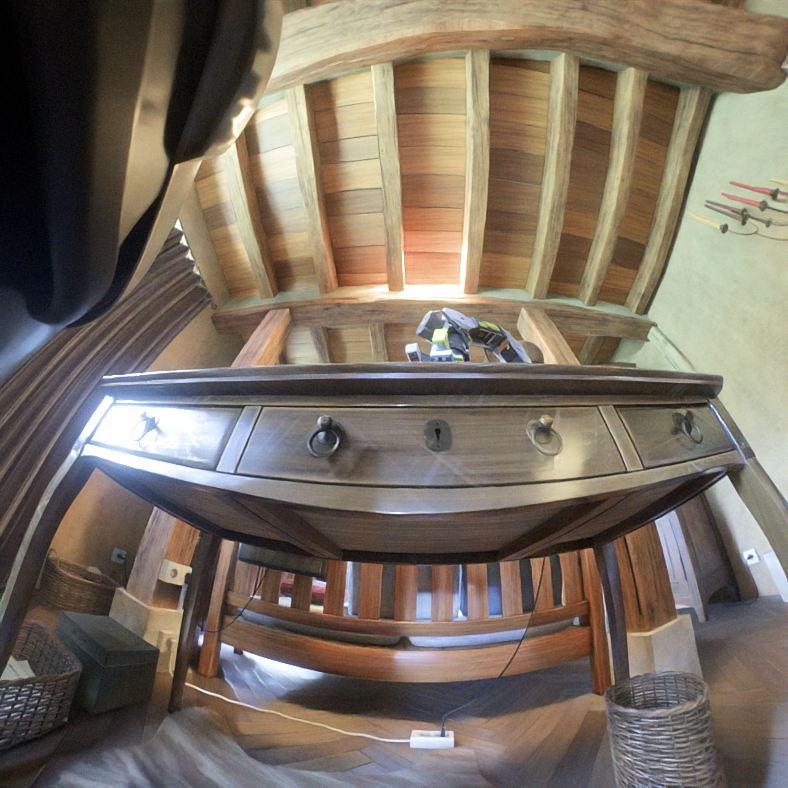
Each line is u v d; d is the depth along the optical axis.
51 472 0.542
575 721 0.315
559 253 1.587
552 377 0.293
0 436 0.341
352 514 0.238
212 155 0.089
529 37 0.455
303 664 0.636
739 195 0.489
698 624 0.524
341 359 2.533
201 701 0.363
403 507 0.230
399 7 0.398
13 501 0.343
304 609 0.787
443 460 0.261
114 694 0.190
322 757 0.273
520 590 0.777
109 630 0.320
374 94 0.919
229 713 0.359
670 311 1.347
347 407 0.322
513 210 1.445
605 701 0.194
